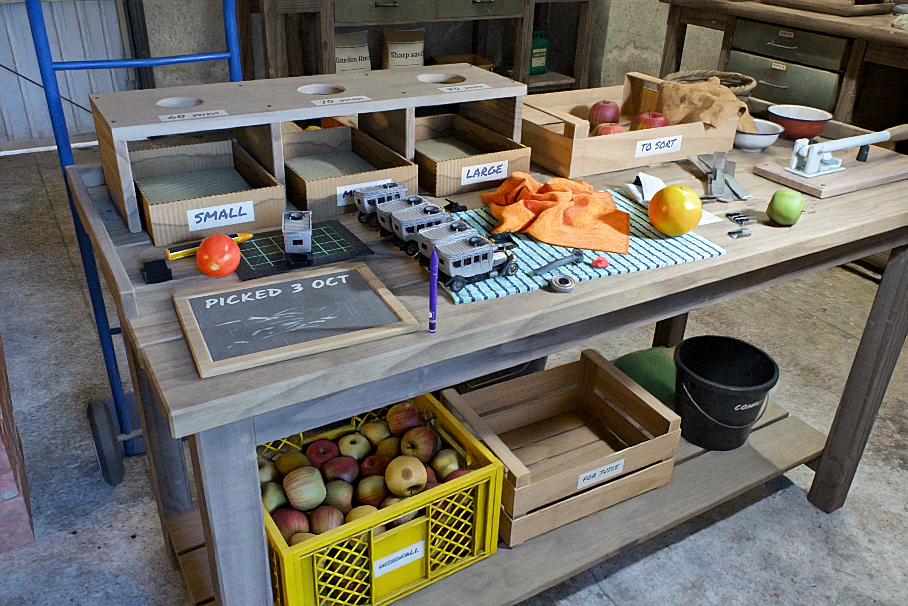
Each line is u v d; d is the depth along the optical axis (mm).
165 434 1393
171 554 1519
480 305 916
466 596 1334
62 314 2429
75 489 1741
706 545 1661
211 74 4104
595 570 1588
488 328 874
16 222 3052
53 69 1418
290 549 1128
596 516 1517
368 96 1182
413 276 977
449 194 1237
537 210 1109
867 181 1330
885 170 1377
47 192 3351
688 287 1037
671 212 1067
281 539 1144
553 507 1439
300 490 1245
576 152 1297
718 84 1628
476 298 922
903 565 1631
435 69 1376
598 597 1527
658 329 2108
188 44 3980
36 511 1677
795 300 2701
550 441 1708
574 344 1041
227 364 768
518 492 1366
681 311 1136
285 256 965
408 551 1286
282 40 4220
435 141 1440
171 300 898
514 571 1387
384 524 1251
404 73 1337
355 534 1184
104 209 1129
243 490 841
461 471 1346
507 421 1716
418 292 939
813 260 1266
